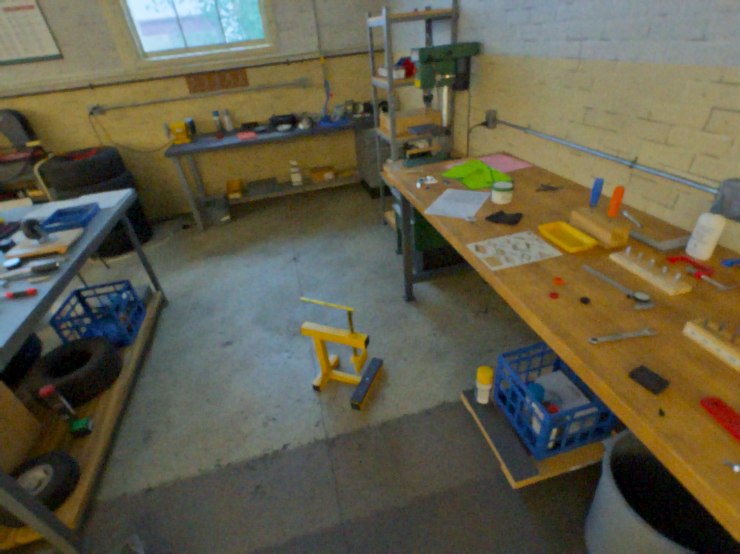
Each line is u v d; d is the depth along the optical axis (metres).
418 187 1.907
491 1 2.100
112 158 3.445
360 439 1.754
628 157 1.478
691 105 1.217
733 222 1.171
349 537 1.418
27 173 3.470
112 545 1.475
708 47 1.136
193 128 3.732
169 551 1.437
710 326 0.877
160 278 3.195
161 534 1.491
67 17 3.320
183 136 3.677
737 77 1.082
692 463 0.660
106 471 1.743
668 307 0.997
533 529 1.382
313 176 4.271
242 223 4.010
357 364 1.864
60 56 3.437
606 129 1.549
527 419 1.477
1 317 1.315
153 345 2.467
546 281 1.144
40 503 1.314
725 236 1.202
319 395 1.992
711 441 0.689
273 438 1.803
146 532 1.503
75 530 1.447
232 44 3.753
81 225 1.934
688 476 0.659
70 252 1.715
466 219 1.528
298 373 2.137
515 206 1.609
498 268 1.226
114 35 3.450
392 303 2.596
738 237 1.167
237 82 3.872
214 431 1.868
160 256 3.543
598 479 1.506
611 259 1.208
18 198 3.578
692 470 0.651
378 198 4.231
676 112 1.266
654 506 1.355
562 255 1.255
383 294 2.694
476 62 2.377
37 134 3.701
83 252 1.727
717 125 1.157
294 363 2.206
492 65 2.219
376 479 1.591
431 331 2.322
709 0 1.108
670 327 0.936
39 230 1.718
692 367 0.830
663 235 1.299
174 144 3.682
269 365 2.212
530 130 1.979
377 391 1.977
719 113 1.145
